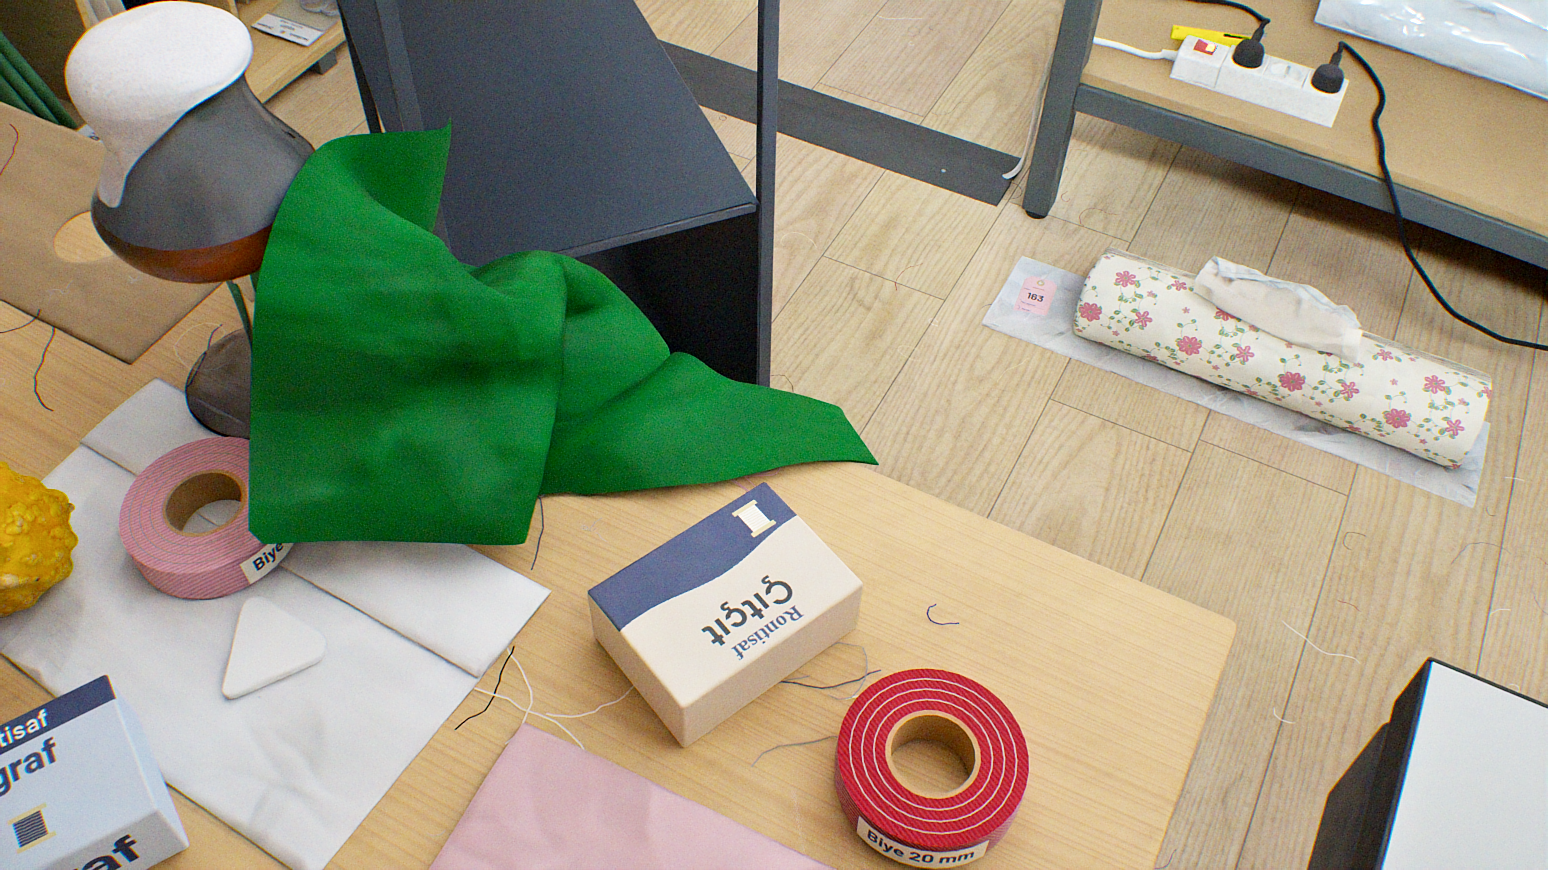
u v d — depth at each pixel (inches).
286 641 21.19
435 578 22.24
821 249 74.39
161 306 26.32
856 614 21.45
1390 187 64.04
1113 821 19.87
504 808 19.60
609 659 21.43
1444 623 59.29
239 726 20.44
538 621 21.86
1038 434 65.92
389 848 19.31
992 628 22.00
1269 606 59.69
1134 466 64.75
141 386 24.98
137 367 25.29
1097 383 68.27
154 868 18.95
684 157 43.41
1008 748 19.70
